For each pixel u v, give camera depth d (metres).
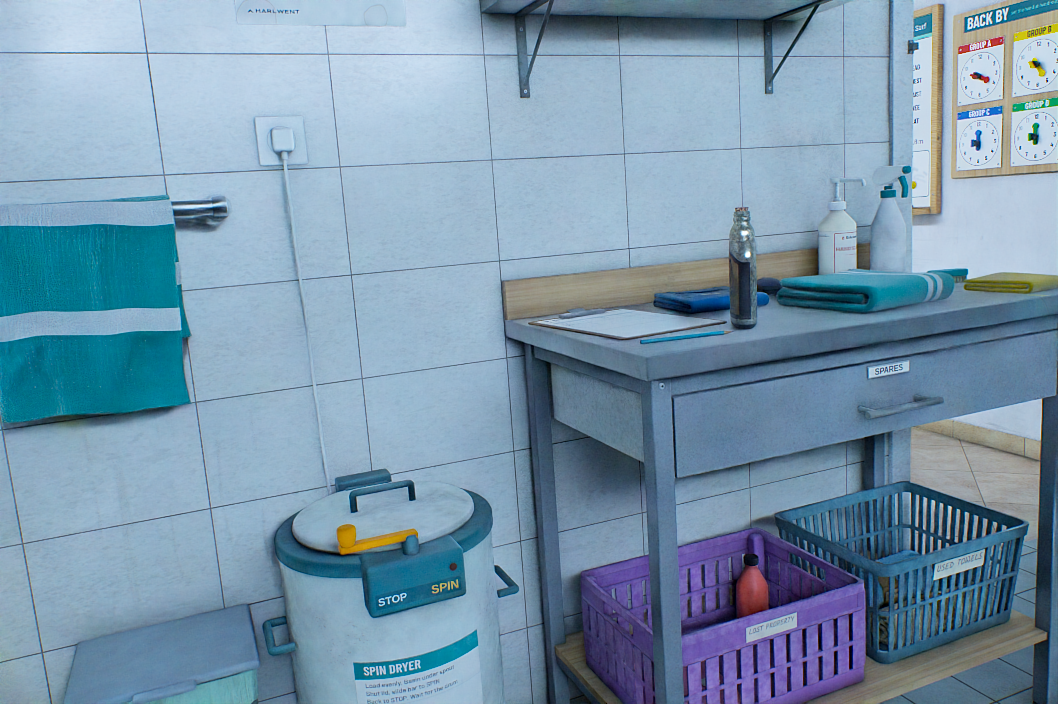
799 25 1.893
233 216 1.474
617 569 1.693
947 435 3.609
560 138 1.699
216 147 1.449
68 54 1.346
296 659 1.339
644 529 1.901
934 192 3.482
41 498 1.412
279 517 1.573
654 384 1.244
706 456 1.301
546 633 1.791
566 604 1.844
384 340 1.609
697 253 1.863
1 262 1.253
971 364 1.505
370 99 1.541
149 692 1.269
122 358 1.333
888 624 1.595
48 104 1.344
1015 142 3.133
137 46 1.383
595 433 1.526
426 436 1.667
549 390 1.761
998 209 3.257
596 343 1.333
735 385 1.316
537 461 1.711
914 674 1.582
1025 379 1.567
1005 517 1.751
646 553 1.911
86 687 1.288
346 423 1.600
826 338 1.311
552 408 1.770
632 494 1.876
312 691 1.313
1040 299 1.494
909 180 2.062
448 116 1.603
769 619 1.457
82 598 1.456
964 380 1.504
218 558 1.538
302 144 1.496
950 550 1.614
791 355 1.288
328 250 1.546
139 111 1.396
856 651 1.550
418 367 1.642
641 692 1.472
